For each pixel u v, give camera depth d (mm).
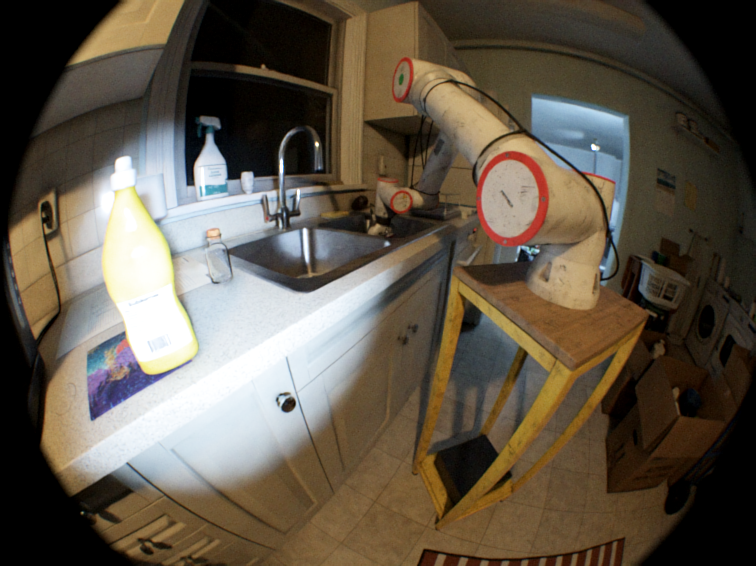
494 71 1714
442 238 763
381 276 475
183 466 206
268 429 367
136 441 118
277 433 379
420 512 666
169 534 127
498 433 992
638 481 384
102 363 161
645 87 823
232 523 272
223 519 254
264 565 366
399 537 566
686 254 1103
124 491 96
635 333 292
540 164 213
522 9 797
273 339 276
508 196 257
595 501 486
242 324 294
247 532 305
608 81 1103
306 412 446
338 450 607
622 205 1562
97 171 287
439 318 1210
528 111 1717
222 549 226
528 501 628
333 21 841
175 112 472
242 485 307
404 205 786
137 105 317
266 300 358
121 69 135
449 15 1276
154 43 142
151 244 160
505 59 1595
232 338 265
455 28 1487
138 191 327
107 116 239
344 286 414
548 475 718
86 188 268
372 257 546
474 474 620
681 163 897
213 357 229
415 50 890
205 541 196
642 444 454
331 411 543
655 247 1406
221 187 661
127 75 173
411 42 876
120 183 120
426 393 1270
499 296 359
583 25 700
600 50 907
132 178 132
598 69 1102
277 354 286
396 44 915
